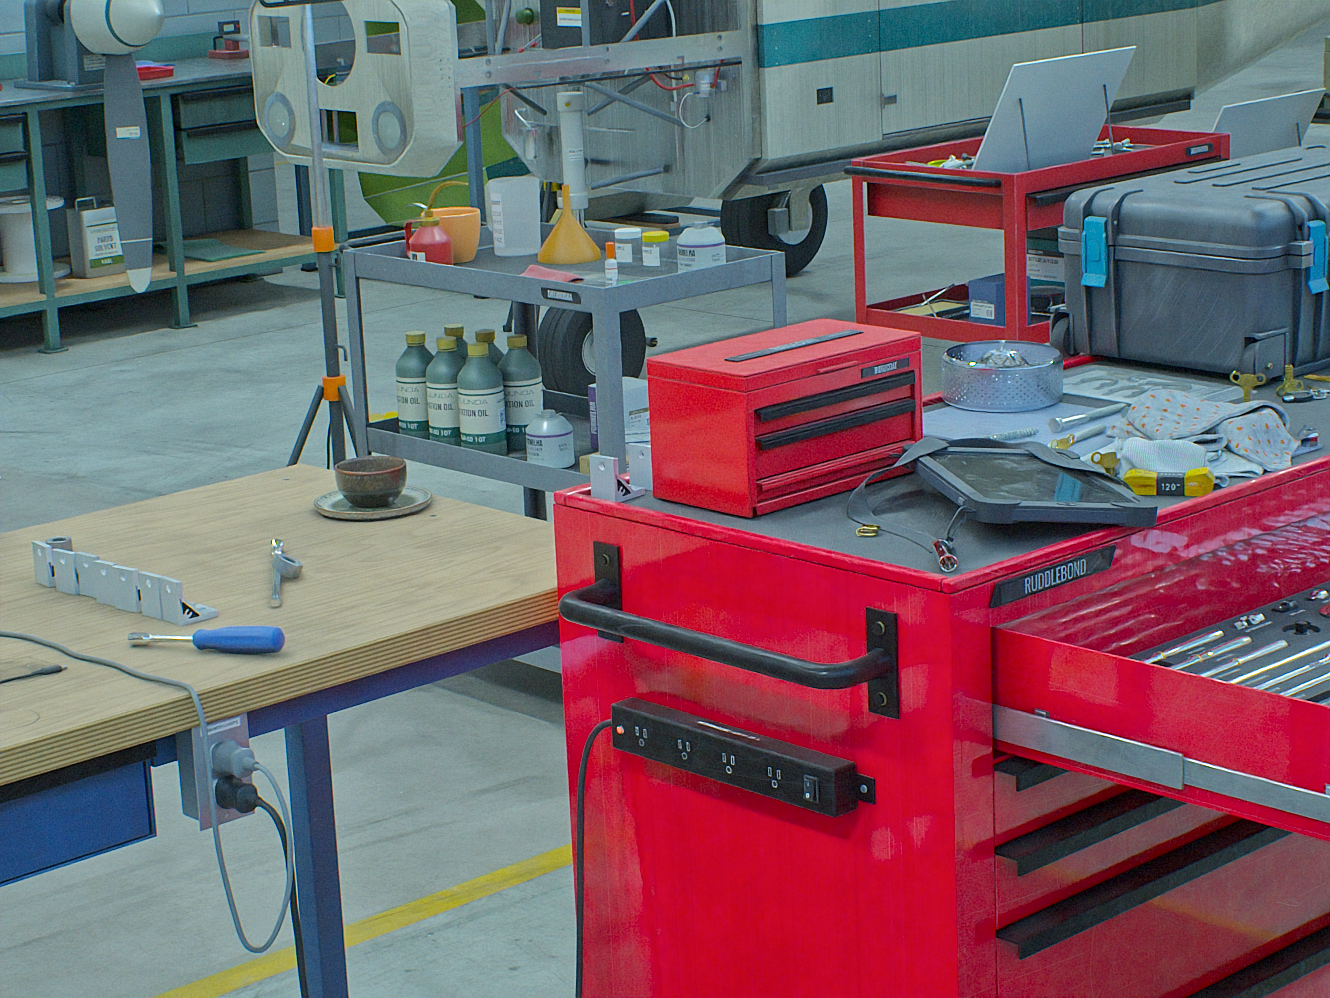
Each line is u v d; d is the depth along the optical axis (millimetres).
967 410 3527
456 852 4988
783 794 2962
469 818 5149
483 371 5648
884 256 10847
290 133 7802
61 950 4640
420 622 3182
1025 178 6479
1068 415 3475
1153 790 2735
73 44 9593
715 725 3054
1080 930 2957
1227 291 3591
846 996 3008
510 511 7305
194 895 4847
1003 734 2854
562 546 3205
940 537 2919
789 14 7974
